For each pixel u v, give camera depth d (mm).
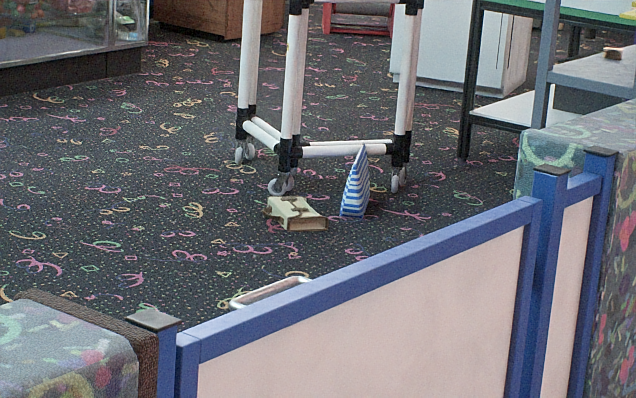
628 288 3116
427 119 6960
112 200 5350
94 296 4407
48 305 1905
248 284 4606
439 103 7314
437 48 7522
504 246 2648
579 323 2998
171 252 4845
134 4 7645
